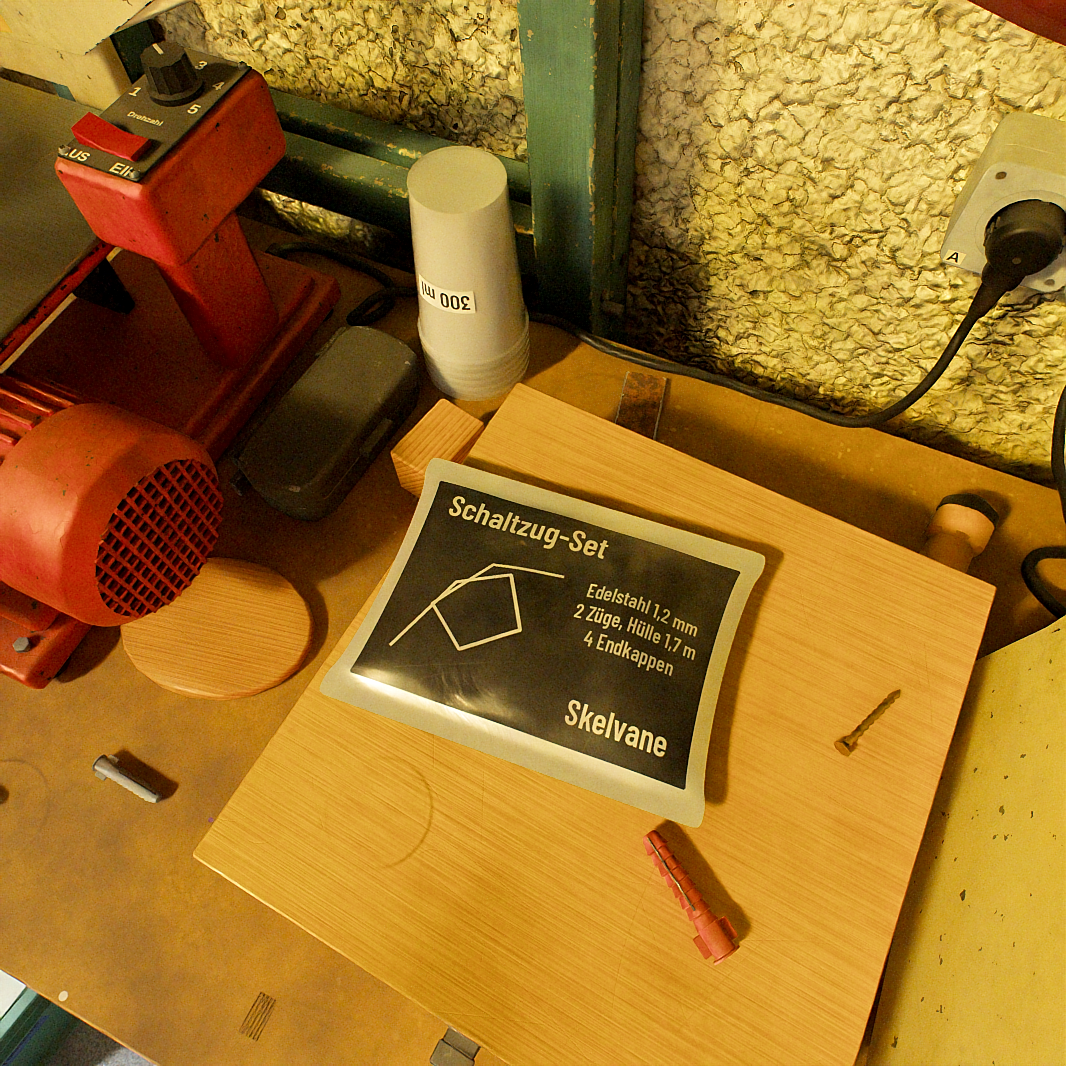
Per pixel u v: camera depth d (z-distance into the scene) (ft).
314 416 1.545
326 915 0.994
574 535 1.156
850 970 0.959
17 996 3.049
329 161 1.885
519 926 0.985
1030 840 0.978
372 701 1.074
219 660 1.423
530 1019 0.939
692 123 1.683
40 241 1.278
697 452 1.651
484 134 1.938
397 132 1.931
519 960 0.968
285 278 1.717
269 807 1.055
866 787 1.057
